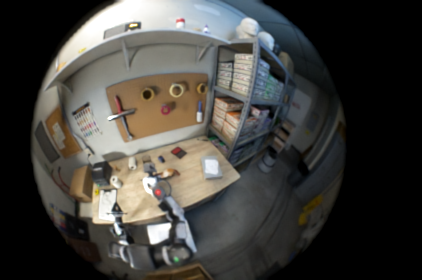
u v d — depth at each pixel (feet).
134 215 1.723
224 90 2.465
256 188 4.885
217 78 2.618
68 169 1.867
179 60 2.000
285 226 2.228
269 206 3.755
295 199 3.343
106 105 1.881
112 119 2.073
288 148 7.636
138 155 3.249
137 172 2.717
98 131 2.127
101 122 2.053
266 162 5.492
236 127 2.634
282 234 1.895
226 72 2.180
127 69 1.606
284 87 2.300
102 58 1.043
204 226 3.548
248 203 4.236
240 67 1.723
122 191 2.165
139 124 2.651
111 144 2.616
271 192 4.439
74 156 1.911
